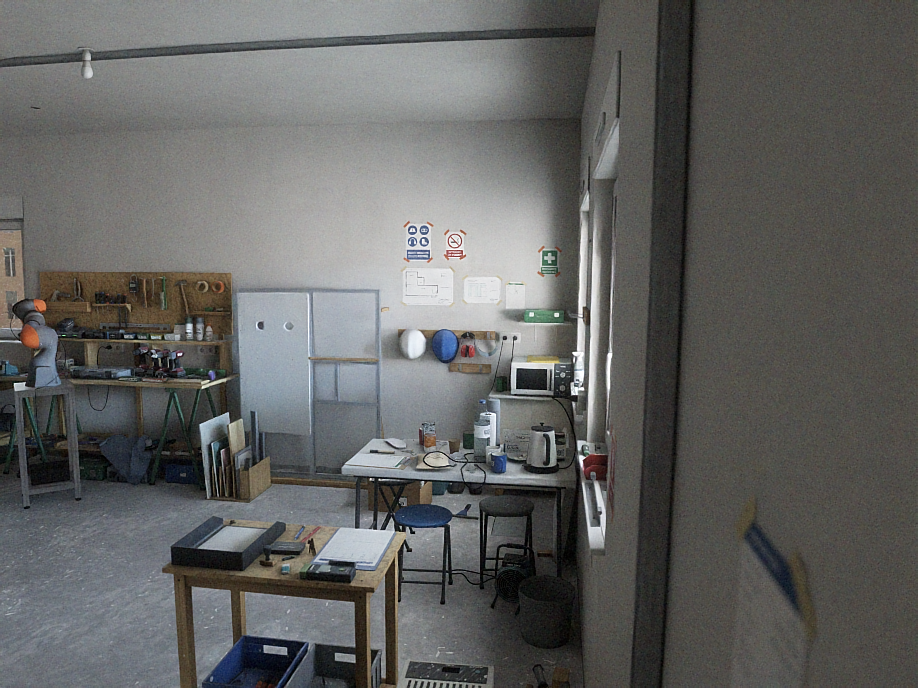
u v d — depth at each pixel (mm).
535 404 4961
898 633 297
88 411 5902
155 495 5005
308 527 2463
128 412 5843
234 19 3042
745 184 573
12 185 5773
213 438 5028
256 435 5022
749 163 562
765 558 491
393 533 2411
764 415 507
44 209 5751
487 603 3440
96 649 2942
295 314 5188
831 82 390
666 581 893
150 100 4520
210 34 3238
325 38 3299
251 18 3031
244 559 2100
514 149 5106
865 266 344
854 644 341
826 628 377
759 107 535
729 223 625
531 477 3226
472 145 5149
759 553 505
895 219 313
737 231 597
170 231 5596
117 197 5634
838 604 363
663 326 856
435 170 5212
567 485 3198
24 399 5291
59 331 5655
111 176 5622
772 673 463
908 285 300
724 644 596
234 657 2420
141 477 5227
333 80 4052
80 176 5665
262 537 2231
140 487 5181
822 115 404
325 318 5477
